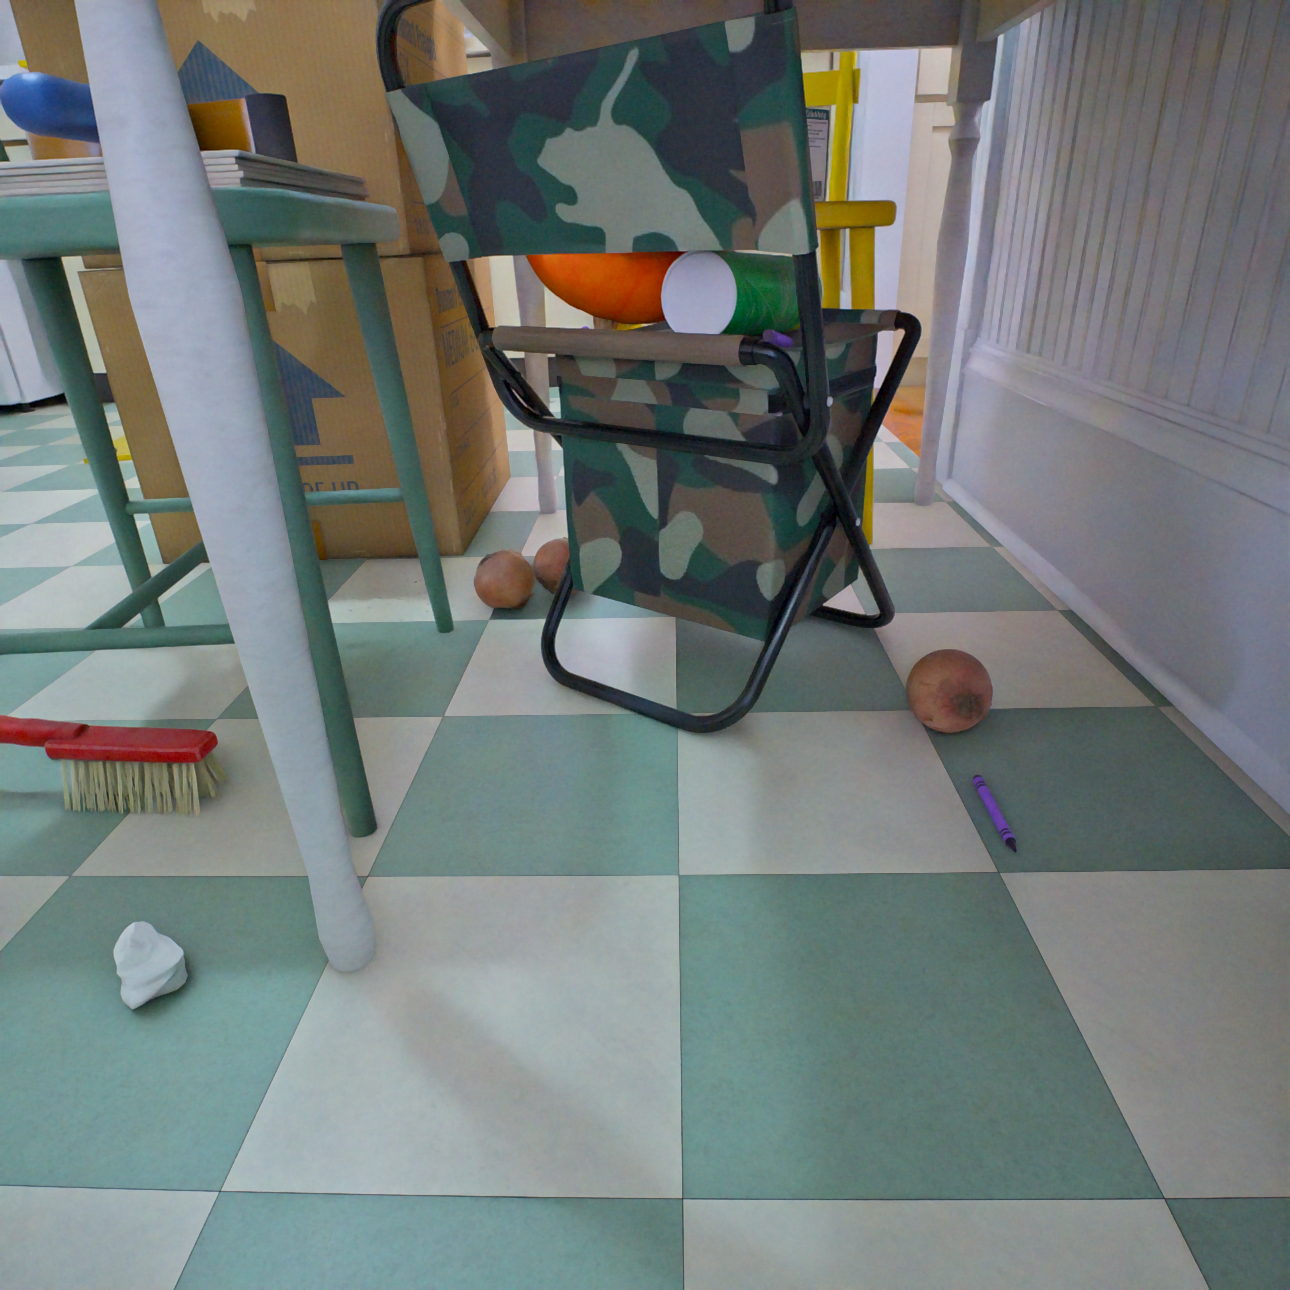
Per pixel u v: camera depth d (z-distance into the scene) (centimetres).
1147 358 87.1
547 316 248.1
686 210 58.0
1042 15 109.4
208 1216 40.3
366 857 63.1
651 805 67.8
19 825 67.9
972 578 109.4
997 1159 41.0
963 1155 41.2
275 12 94.8
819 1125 42.9
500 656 93.2
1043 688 82.8
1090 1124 42.4
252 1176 41.4
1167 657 82.3
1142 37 86.2
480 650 94.7
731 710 75.1
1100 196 95.8
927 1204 39.2
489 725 79.9
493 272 243.1
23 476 179.8
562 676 85.5
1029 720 77.6
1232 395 73.8
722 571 76.7
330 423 115.1
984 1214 38.7
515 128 61.3
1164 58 82.4
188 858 63.6
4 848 65.3
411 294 107.7
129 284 35.2
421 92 63.9
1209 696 75.8
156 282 34.6
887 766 71.7
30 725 68.5
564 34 112.1
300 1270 37.4
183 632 58.7
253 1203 40.2
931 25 110.4
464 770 73.2
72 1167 41.9
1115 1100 43.5
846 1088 44.8
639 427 76.4
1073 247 102.6
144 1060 47.6
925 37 111.0
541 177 62.9
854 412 78.7
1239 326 72.8
